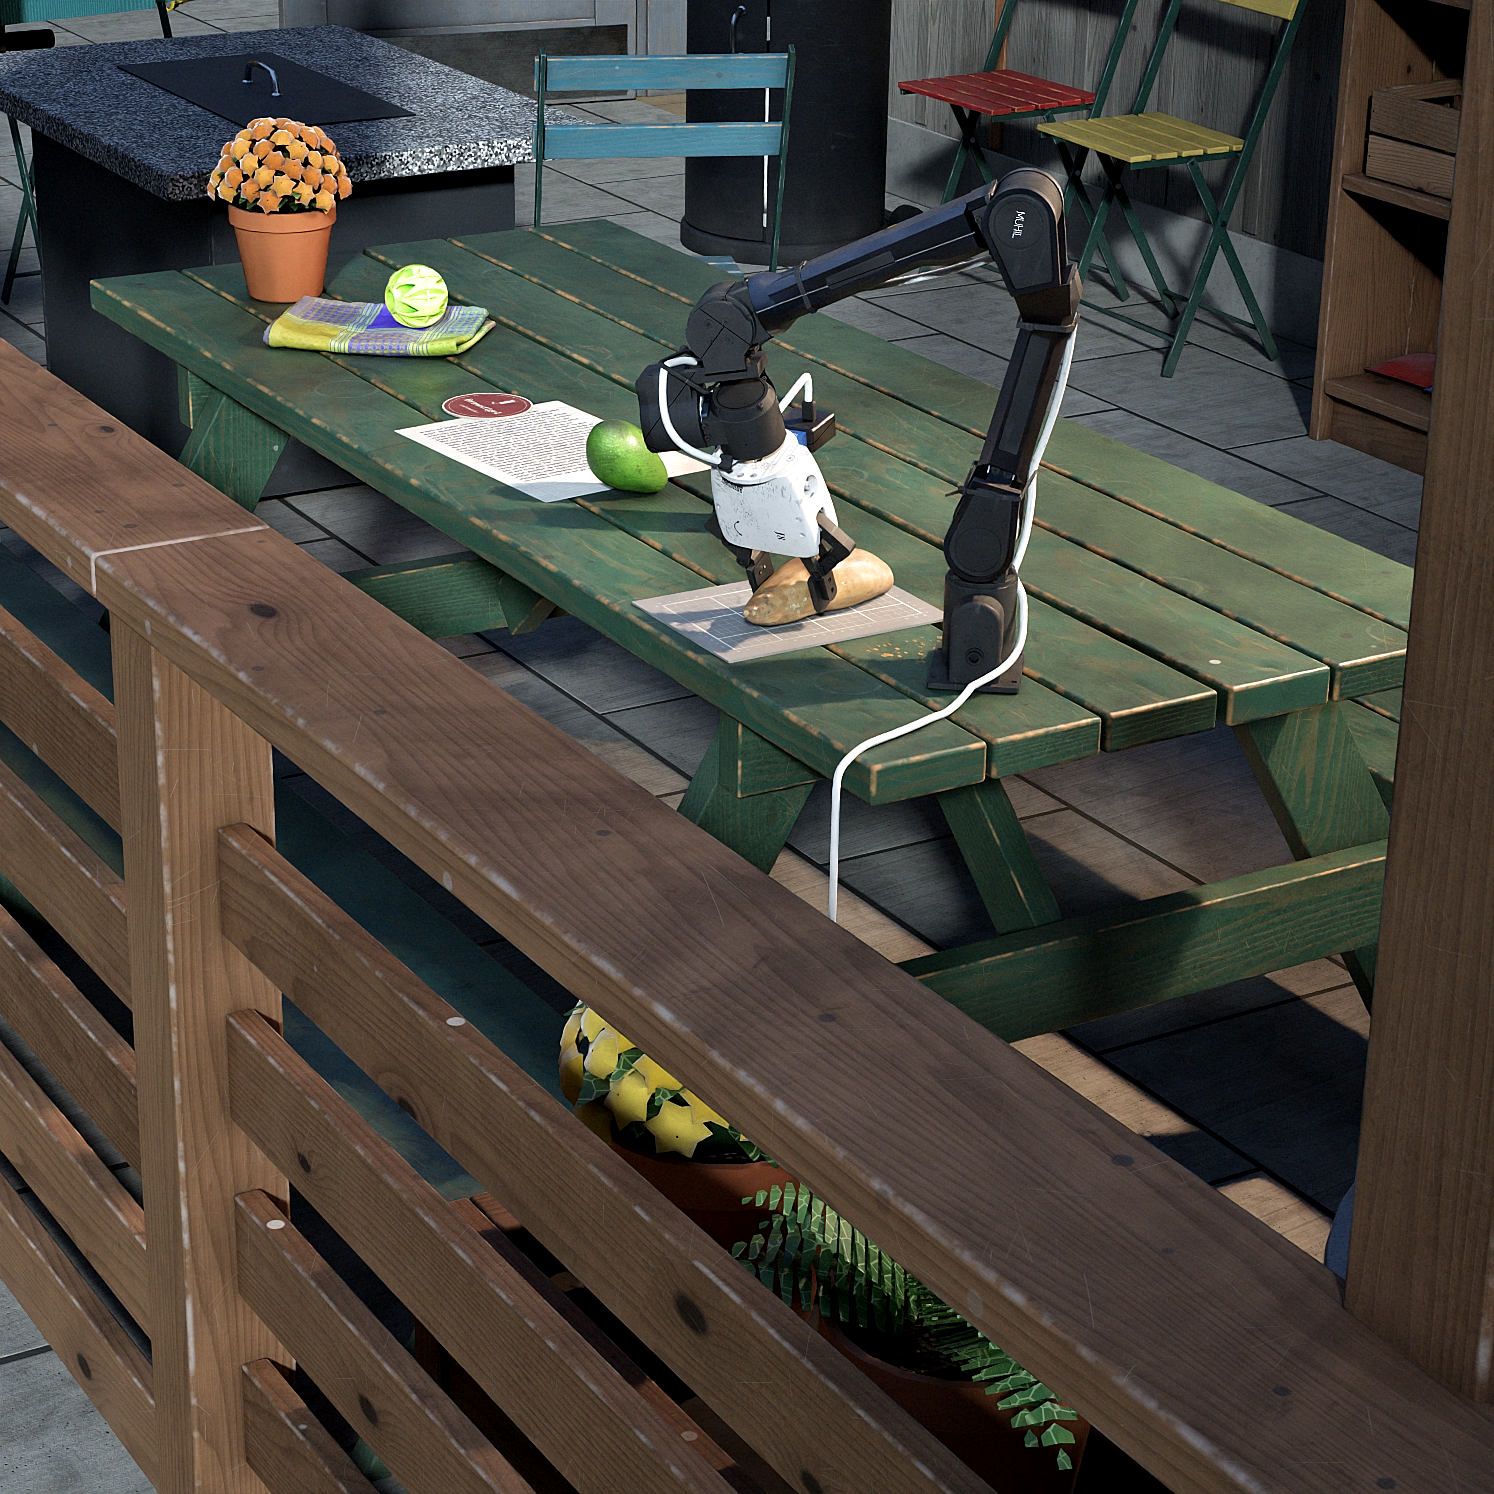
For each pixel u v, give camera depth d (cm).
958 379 381.4
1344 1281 149.9
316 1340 247.4
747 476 291.9
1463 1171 138.9
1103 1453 236.8
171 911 246.8
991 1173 158.3
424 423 361.9
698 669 297.1
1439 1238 141.0
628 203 787.4
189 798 244.4
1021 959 323.1
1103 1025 396.4
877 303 705.6
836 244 735.0
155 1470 288.5
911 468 349.8
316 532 560.3
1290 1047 392.0
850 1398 177.8
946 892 430.6
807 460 292.9
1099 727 285.7
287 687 215.3
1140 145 646.6
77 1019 284.8
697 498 339.3
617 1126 247.0
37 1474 308.6
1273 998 403.9
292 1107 242.9
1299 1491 134.8
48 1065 294.3
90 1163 292.7
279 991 254.0
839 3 715.7
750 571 303.5
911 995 175.6
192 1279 258.7
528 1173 208.4
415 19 868.0
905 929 420.3
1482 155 127.1
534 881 188.1
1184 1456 139.0
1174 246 710.9
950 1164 159.0
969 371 658.2
